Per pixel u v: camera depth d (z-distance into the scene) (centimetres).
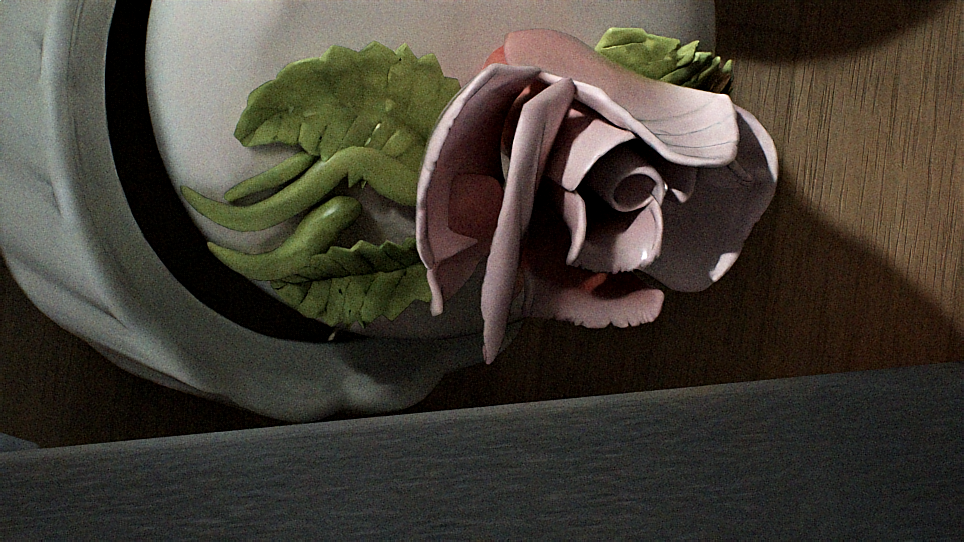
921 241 39.4
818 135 37.7
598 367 35.7
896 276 39.2
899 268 39.2
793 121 37.4
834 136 37.9
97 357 30.7
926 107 39.1
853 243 38.5
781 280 37.7
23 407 30.1
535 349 34.9
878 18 38.2
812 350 38.3
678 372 36.6
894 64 38.5
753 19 36.6
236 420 32.0
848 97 38.0
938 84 39.2
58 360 30.3
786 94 37.2
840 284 38.5
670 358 36.5
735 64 36.5
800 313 38.0
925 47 38.9
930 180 39.4
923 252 39.5
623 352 35.9
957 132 39.6
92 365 30.6
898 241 39.1
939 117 39.3
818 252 38.1
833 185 38.1
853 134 38.2
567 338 35.2
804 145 37.6
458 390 34.2
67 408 30.5
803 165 37.6
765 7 36.7
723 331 37.1
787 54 37.1
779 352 37.9
